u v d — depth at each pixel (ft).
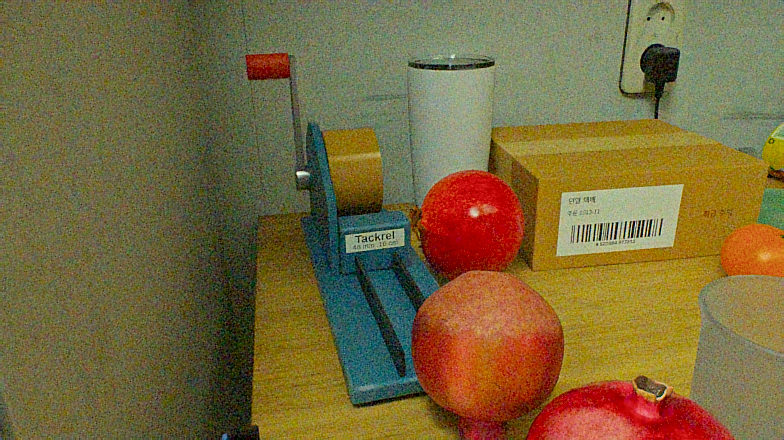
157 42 1.383
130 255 0.978
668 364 1.365
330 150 1.760
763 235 1.614
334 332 1.413
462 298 1.038
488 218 1.556
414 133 1.983
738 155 1.862
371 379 1.240
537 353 0.997
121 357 0.877
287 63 1.697
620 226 1.786
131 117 1.072
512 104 2.372
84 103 0.818
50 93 0.698
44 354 0.615
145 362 1.008
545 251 1.779
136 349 0.961
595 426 0.774
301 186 1.837
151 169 1.194
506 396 0.993
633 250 1.824
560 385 1.303
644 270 1.797
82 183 0.779
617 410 0.788
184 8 1.880
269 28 2.087
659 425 0.763
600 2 2.293
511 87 2.345
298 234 2.097
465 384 0.996
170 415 1.156
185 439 1.275
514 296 1.031
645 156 1.870
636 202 1.764
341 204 1.792
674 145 1.978
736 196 1.809
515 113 2.389
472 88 1.862
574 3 2.274
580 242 1.785
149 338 1.051
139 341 0.983
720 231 1.847
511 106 2.374
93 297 0.780
